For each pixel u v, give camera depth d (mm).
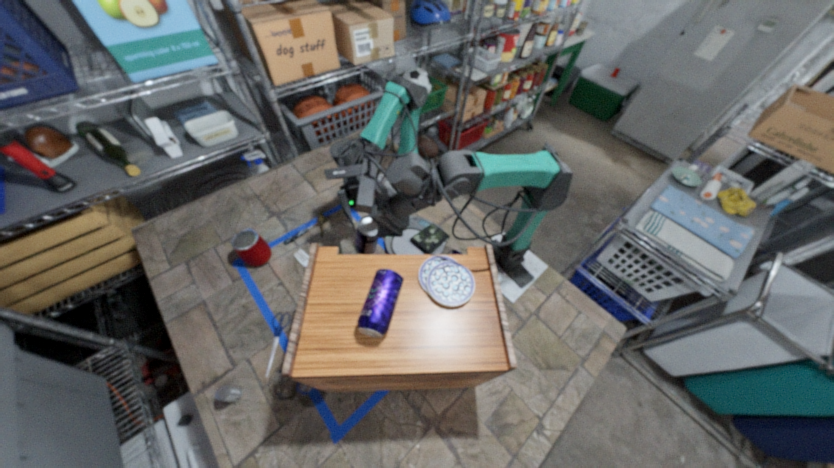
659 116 2530
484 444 661
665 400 1496
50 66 684
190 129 1046
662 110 2491
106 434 781
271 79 1061
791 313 1128
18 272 911
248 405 676
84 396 785
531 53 2126
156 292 825
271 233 975
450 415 691
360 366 461
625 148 2858
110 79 1074
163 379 1365
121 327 1377
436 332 502
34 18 755
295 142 1785
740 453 1373
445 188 507
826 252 1726
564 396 732
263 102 1502
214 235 955
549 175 549
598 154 2766
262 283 864
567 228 2171
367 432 661
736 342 1074
